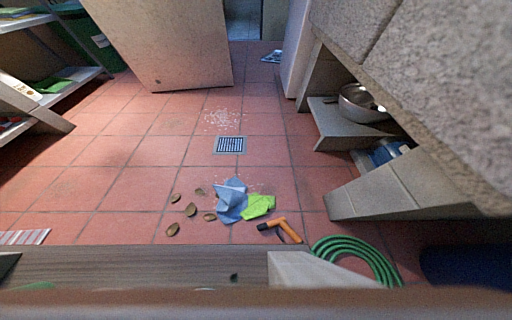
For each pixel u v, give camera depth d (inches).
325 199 26.37
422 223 24.77
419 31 9.13
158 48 39.36
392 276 20.45
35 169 31.21
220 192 27.03
